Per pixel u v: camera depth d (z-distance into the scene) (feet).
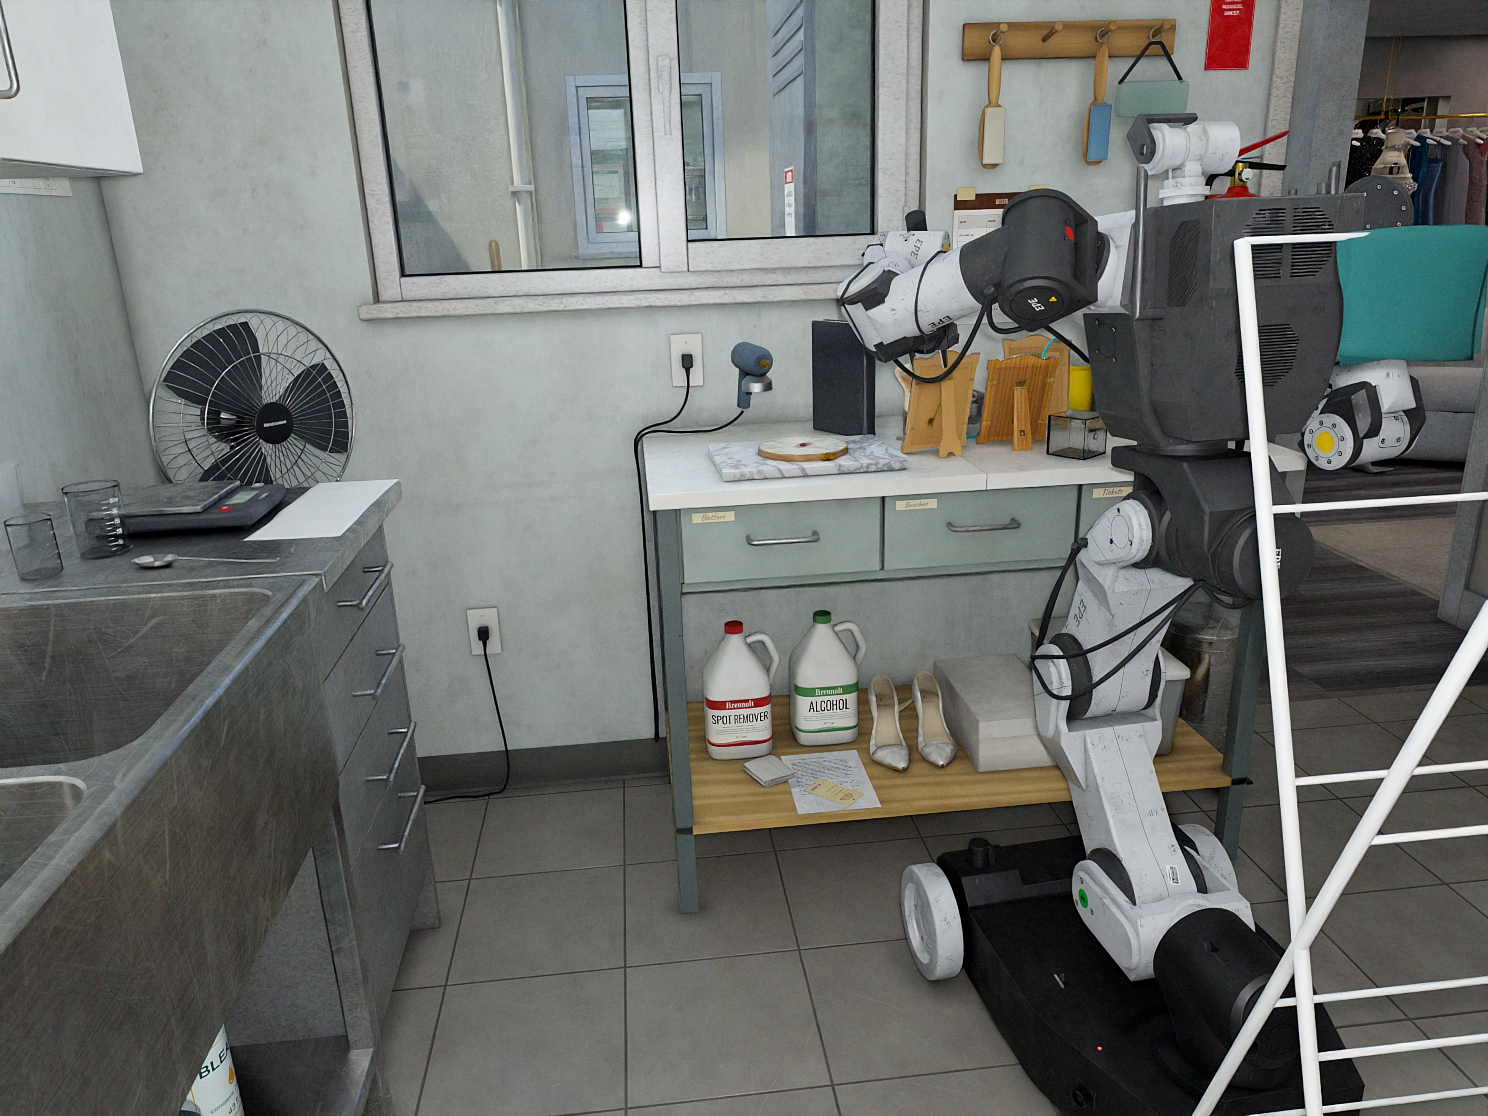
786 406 7.825
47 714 4.304
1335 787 8.086
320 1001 5.077
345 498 5.627
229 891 3.303
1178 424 4.333
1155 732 5.677
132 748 2.945
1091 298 4.315
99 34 4.849
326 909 4.712
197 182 6.941
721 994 6.160
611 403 7.678
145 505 5.097
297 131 6.912
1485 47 25.573
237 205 7.009
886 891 7.041
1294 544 4.230
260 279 7.164
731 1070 5.606
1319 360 4.231
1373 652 10.455
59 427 6.199
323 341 6.784
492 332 7.435
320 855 4.627
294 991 5.044
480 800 8.347
